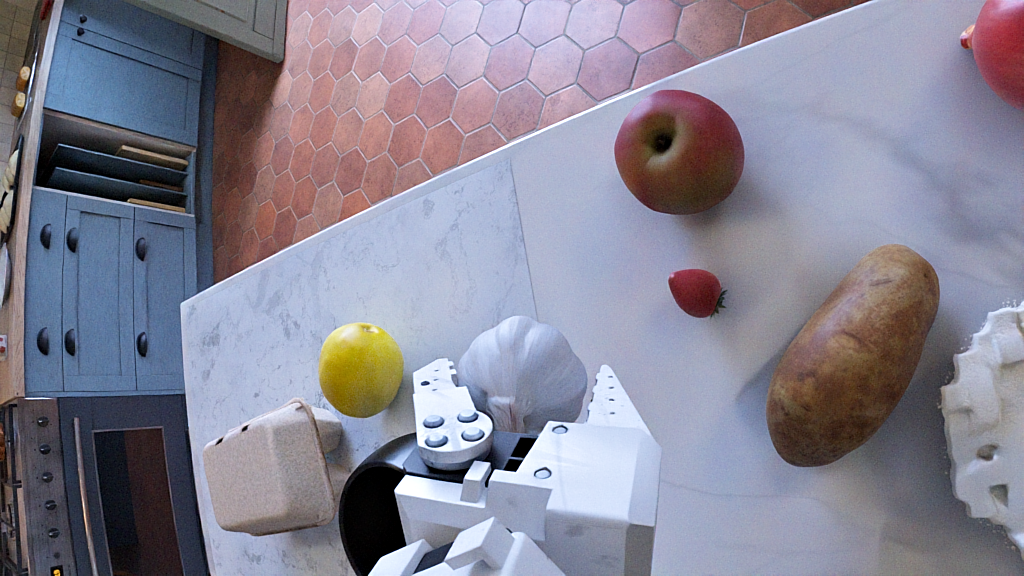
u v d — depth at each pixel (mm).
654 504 121
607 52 1329
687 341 277
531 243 335
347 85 1903
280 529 395
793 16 1075
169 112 2237
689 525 265
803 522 234
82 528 1492
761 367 254
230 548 509
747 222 265
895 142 226
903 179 223
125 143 2108
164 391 1948
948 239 210
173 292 2095
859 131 236
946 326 208
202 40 2449
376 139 1779
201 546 1857
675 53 1228
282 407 399
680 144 230
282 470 352
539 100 1431
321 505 360
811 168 248
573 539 115
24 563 1392
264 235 2115
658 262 289
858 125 236
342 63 1938
